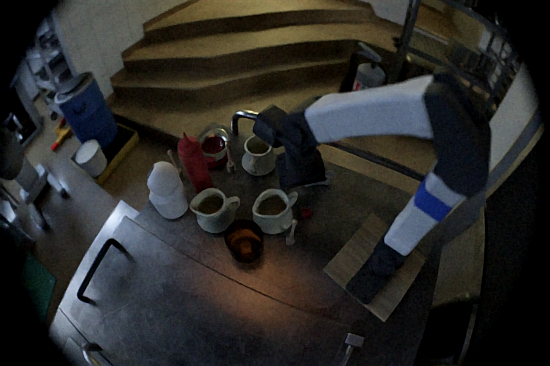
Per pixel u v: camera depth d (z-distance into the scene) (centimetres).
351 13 244.9
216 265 53.3
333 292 49.9
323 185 65.9
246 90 205.6
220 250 55.4
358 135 31.5
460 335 80.8
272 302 45.8
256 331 42.2
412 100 21.9
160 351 37.8
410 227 34.5
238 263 53.8
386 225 58.0
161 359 36.7
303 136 37.6
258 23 219.8
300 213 61.2
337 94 33.9
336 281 50.7
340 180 66.9
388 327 44.1
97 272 46.3
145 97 202.9
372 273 50.1
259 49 195.4
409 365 37.5
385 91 25.7
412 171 55.9
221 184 65.7
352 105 29.0
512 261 49.9
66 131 196.9
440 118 19.3
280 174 54.1
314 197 63.8
